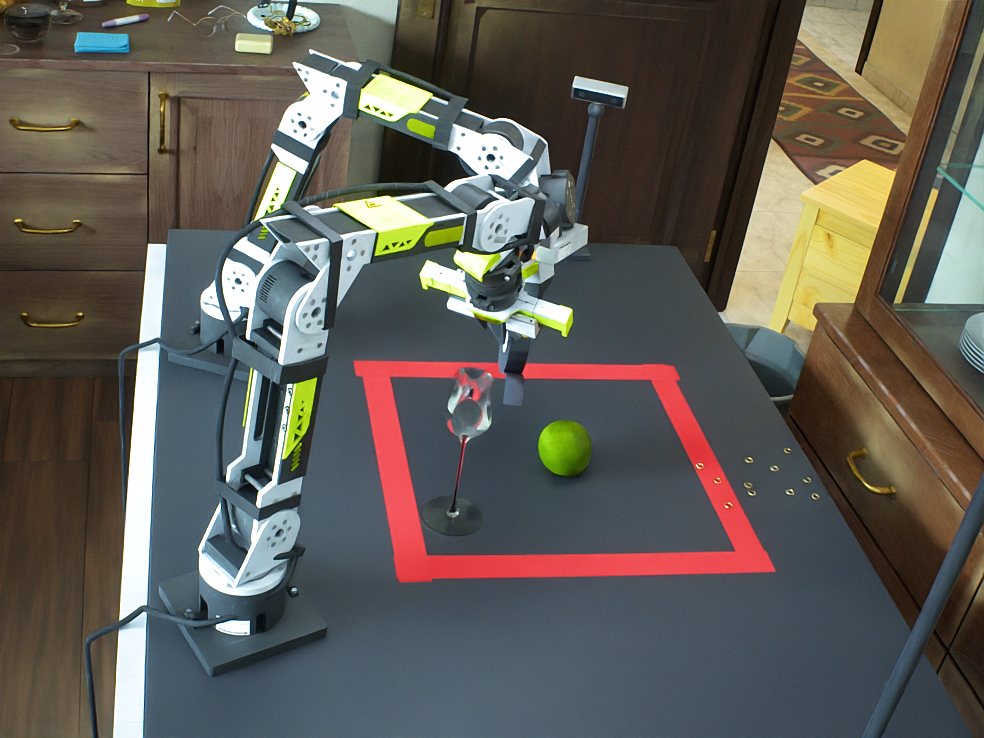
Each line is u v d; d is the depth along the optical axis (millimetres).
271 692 1295
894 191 1940
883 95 5647
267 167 1704
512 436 1740
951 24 1781
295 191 1632
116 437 2815
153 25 2750
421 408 1765
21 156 2620
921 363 1874
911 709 1395
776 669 1425
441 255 2150
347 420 1717
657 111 3229
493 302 1438
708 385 1920
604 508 1634
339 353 1853
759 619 1493
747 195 3490
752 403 1894
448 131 1533
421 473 1643
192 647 1327
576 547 1561
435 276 1498
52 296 2819
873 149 5022
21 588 2377
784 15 3193
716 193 3403
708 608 1498
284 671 1323
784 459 1782
